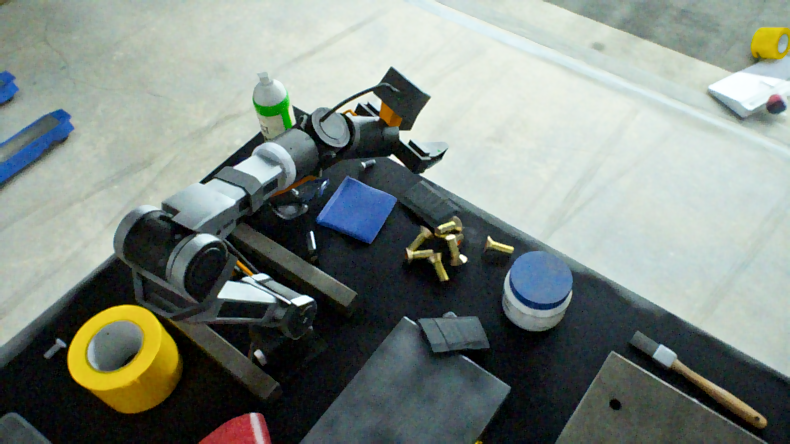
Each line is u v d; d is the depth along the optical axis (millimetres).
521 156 2366
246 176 644
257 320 759
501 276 1015
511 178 2302
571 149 2379
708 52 2695
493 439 857
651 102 2518
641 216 2176
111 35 2919
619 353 927
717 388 879
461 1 2982
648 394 643
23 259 2157
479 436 829
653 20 2844
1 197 2333
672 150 2358
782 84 2483
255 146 1213
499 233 1067
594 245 2109
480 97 2573
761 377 897
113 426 887
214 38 2877
